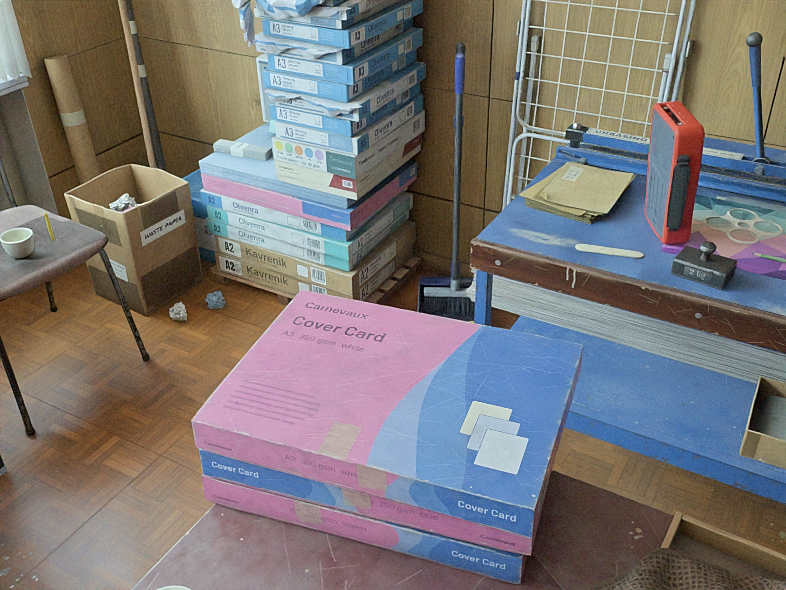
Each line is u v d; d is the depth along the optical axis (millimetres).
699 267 1596
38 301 2981
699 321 1590
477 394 1080
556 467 2233
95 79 3196
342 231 2607
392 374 1119
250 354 1163
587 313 2108
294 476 1054
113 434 2386
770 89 2185
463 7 2507
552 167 2076
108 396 2528
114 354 2705
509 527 945
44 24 2943
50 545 2057
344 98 2347
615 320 2076
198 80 3222
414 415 1049
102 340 2772
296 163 2558
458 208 2616
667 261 1686
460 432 1021
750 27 2136
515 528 942
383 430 1027
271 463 1040
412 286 3004
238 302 2944
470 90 2634
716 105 2273
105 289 2947
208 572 1061
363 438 1016
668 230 1709
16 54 2804
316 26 2278
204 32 3086
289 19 2310
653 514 1122
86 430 2403
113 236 2732
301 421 1044
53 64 2940
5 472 2271
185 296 2985
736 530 2044
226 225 2864
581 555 1068
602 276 1650
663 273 1648
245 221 2798
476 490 941
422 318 1228
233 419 1051
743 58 2180
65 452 2330
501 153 2691
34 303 2971
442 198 2913
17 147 3120
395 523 1047
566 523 1113
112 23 3198
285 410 1062
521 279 1756
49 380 2601
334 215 2571
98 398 2522
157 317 2877
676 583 1000
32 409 2487
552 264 1697
